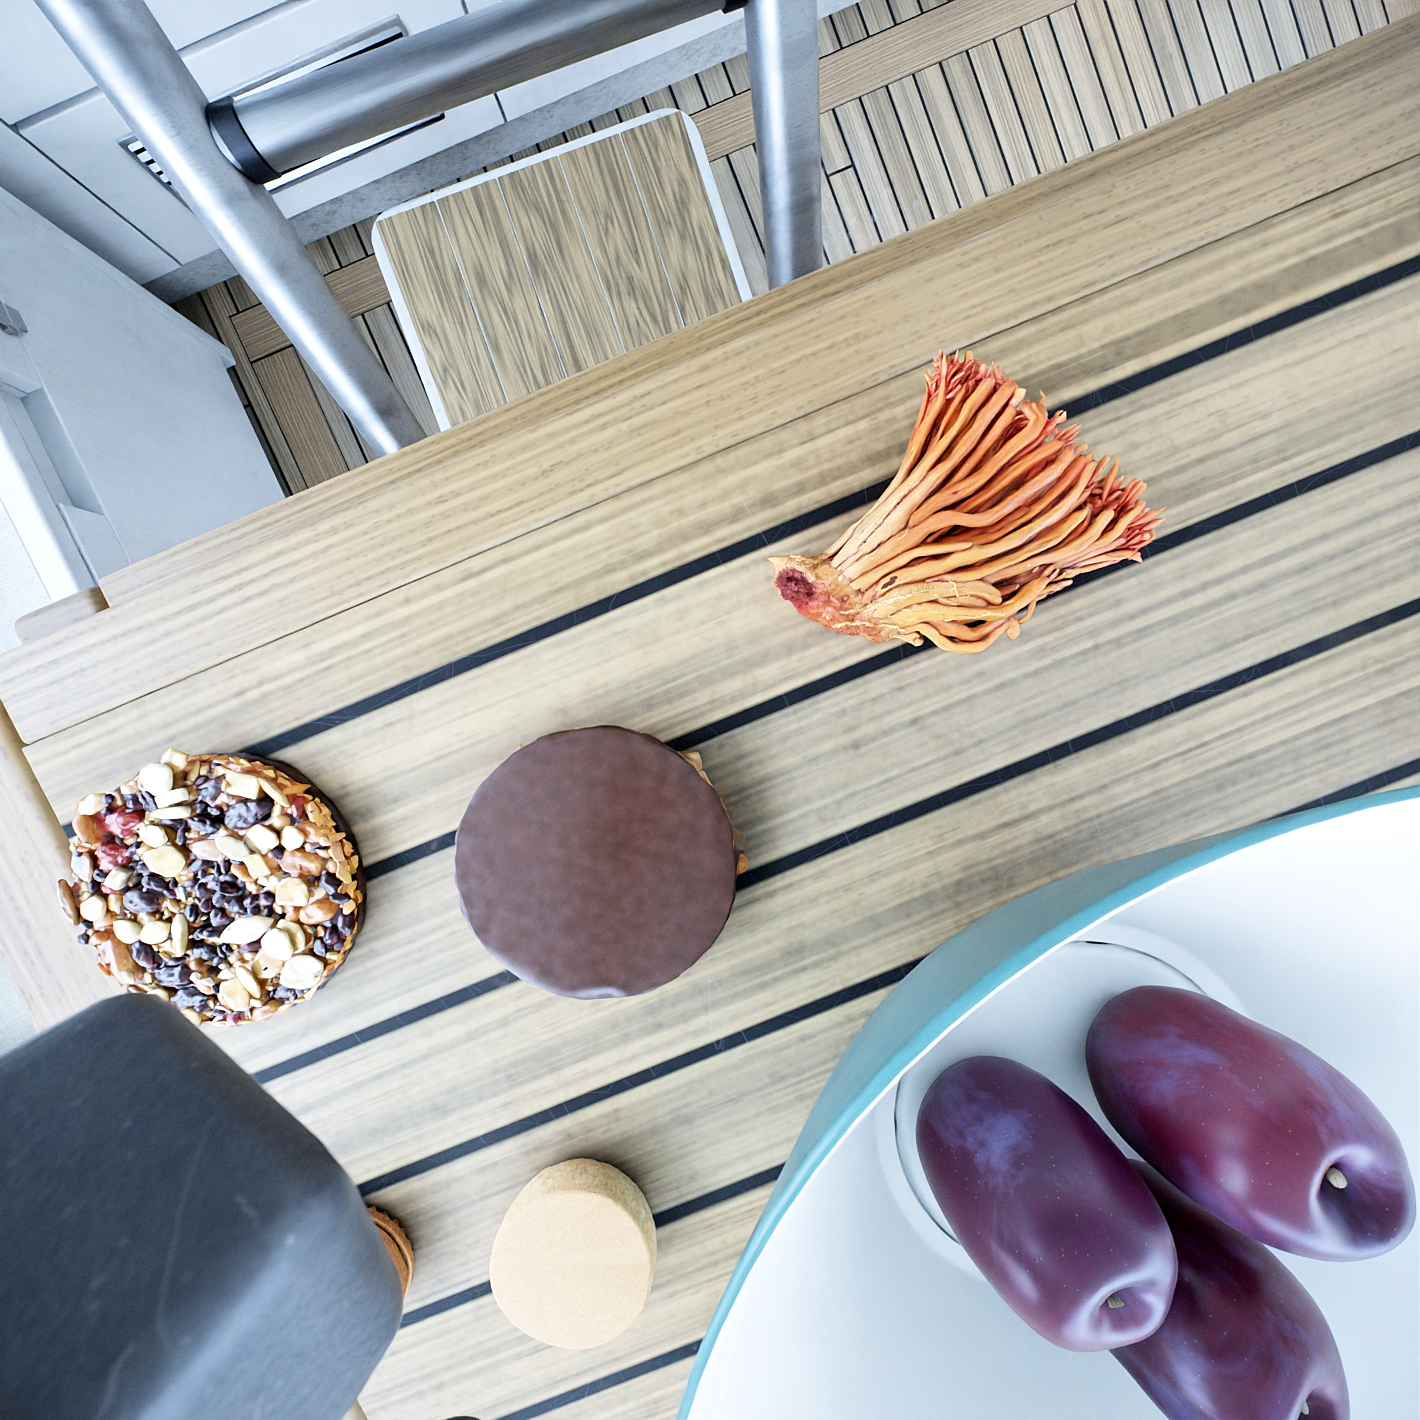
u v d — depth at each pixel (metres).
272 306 0.376
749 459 0.156
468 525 0.156
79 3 0.270
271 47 0.597
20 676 0.158
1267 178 0.152
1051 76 0.835
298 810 0.153
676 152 0.704
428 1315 0.175
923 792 0.164
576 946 0.155
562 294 0.715
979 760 0.163
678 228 0.711
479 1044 0.168
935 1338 0.143
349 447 0.865
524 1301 0.158
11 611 0.488
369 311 0.850
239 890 0.156
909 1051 0.064
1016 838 0.165
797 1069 0.170
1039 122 0.840
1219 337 0.155
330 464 0.867
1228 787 0.165
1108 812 0.165
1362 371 0.156
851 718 0.162
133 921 0.156
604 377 0.182
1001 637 0.161
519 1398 0.177
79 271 0.630
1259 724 0.163
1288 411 0.157
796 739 0.162
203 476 0.689
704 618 0.159
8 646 0.491
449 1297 0.174
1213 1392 0.107
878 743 0.163
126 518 0.562
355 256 0.844
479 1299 0.175
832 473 0.157
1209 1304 0.113
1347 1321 0.137
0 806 0.161
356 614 0.158
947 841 0.165
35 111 0.573
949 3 0.826
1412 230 0.153
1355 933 0.121
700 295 0.717
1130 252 0.153
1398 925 0.114
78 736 0.160
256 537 0.185
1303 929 0.126
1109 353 0.155
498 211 0.707
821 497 0.157
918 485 0.134
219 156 0.322
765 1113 0.171
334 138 0.332
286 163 0.337
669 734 0.162
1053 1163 0.111
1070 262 0.153
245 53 0.594
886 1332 0.136
